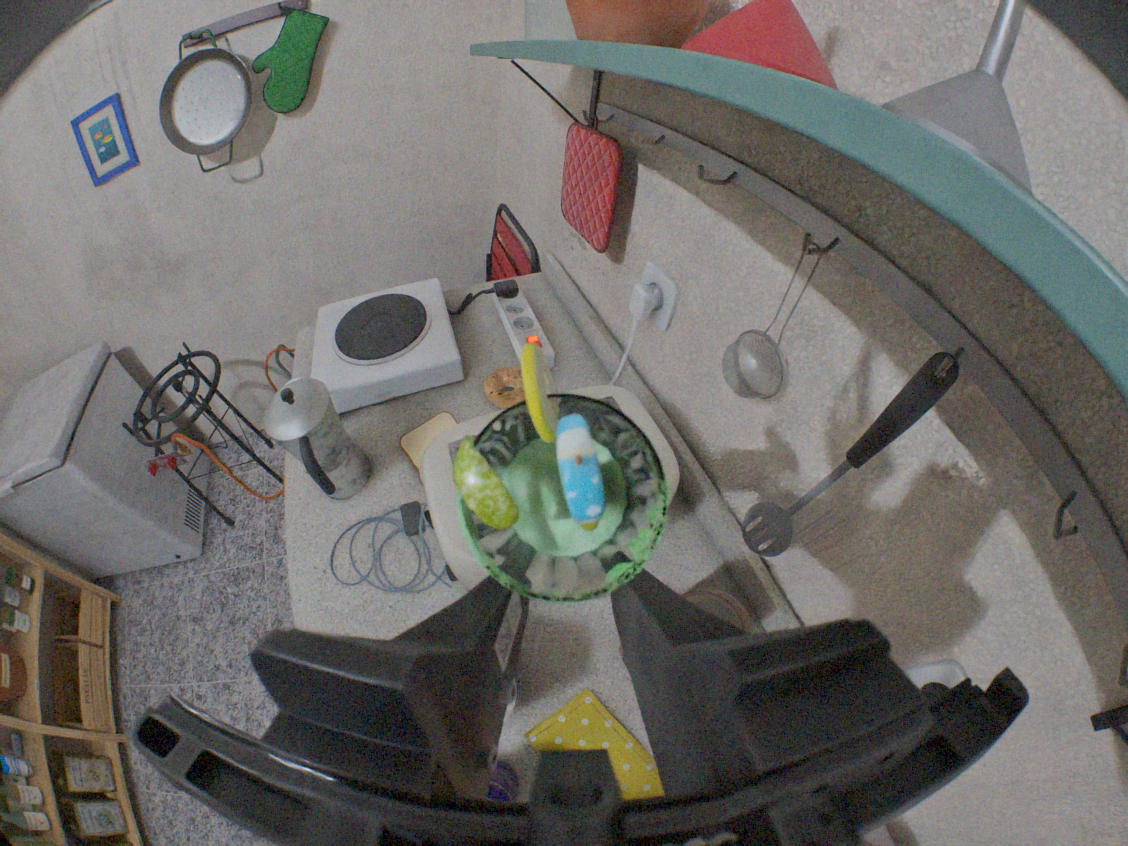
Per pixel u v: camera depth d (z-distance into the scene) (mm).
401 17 663
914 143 65
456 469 87
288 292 1113
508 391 626
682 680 53
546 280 881
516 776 277
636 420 401
